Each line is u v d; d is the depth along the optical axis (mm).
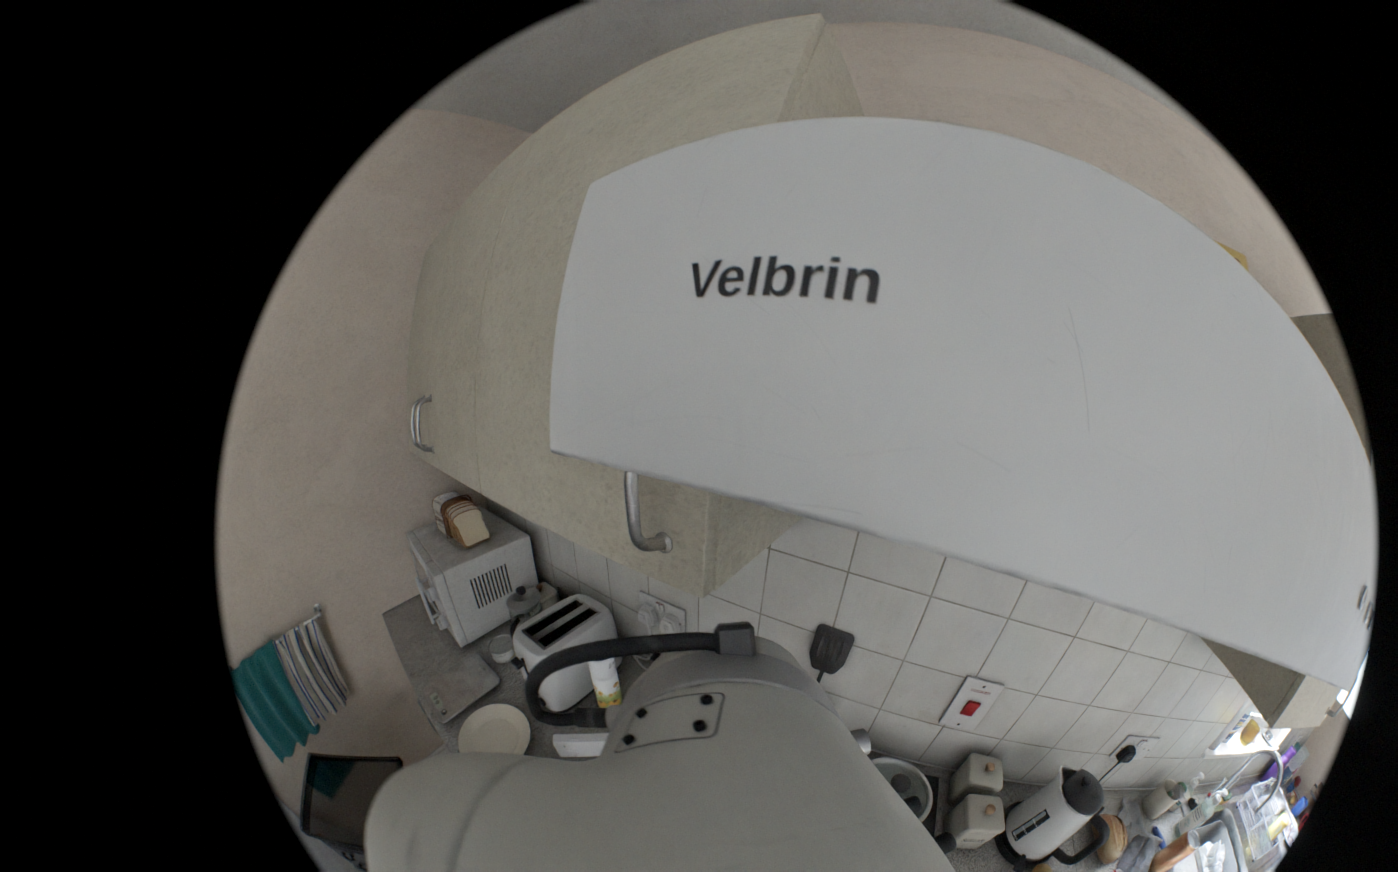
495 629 784
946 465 66
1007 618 515
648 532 297
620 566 794
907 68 179
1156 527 51
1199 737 381
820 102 148
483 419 360
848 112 196
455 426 411
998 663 545
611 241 70
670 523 284
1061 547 62
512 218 230
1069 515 59
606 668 613
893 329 60
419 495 717
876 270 56
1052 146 191
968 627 545
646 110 137
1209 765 364
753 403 75
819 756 53
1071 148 174
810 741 58
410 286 384
